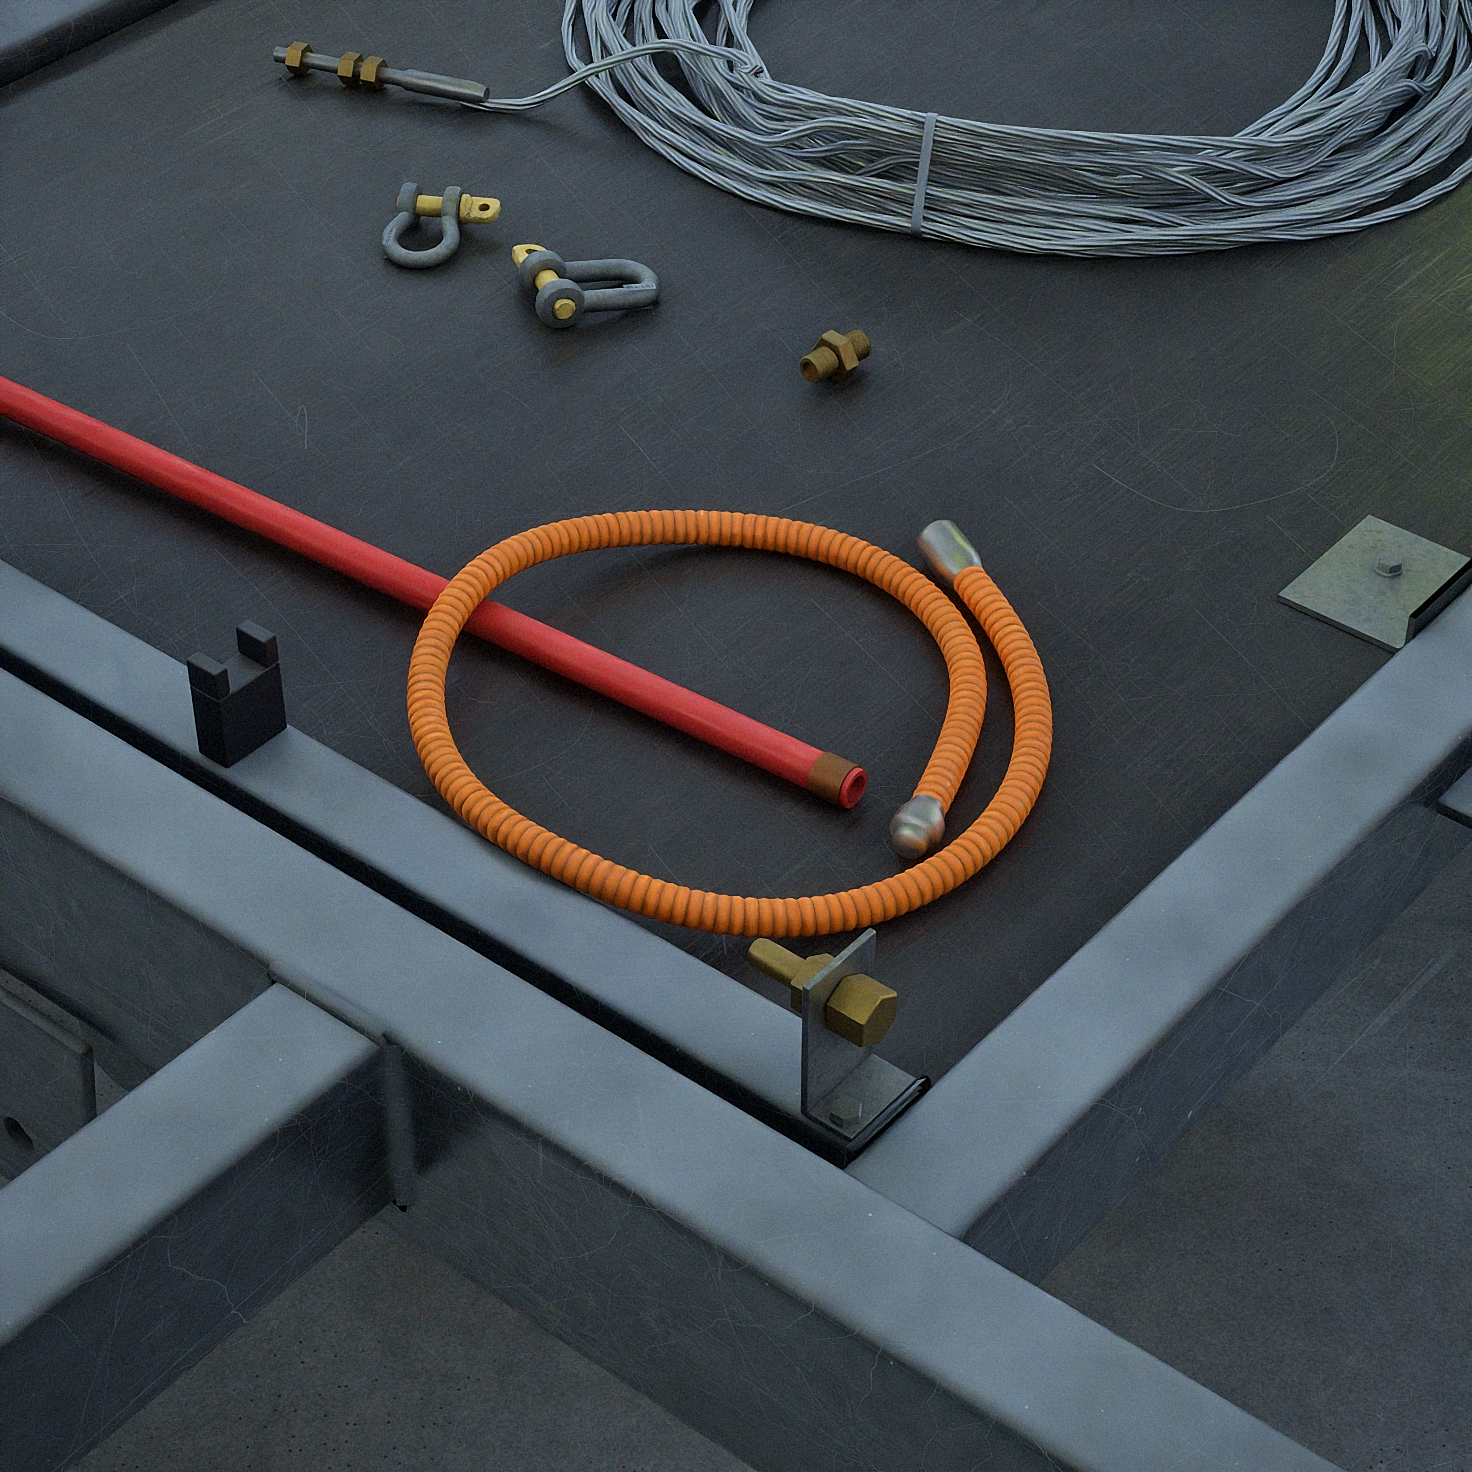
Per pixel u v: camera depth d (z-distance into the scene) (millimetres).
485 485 1395
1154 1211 1707
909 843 1201
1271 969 1176
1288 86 1666
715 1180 986
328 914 1077
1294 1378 1622
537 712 1277
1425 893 1897
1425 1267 1678
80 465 1407
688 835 1222
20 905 1157
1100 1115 1101
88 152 1614
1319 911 1191
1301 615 1326
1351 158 1588
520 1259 1050
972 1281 955
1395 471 1404
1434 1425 1600
